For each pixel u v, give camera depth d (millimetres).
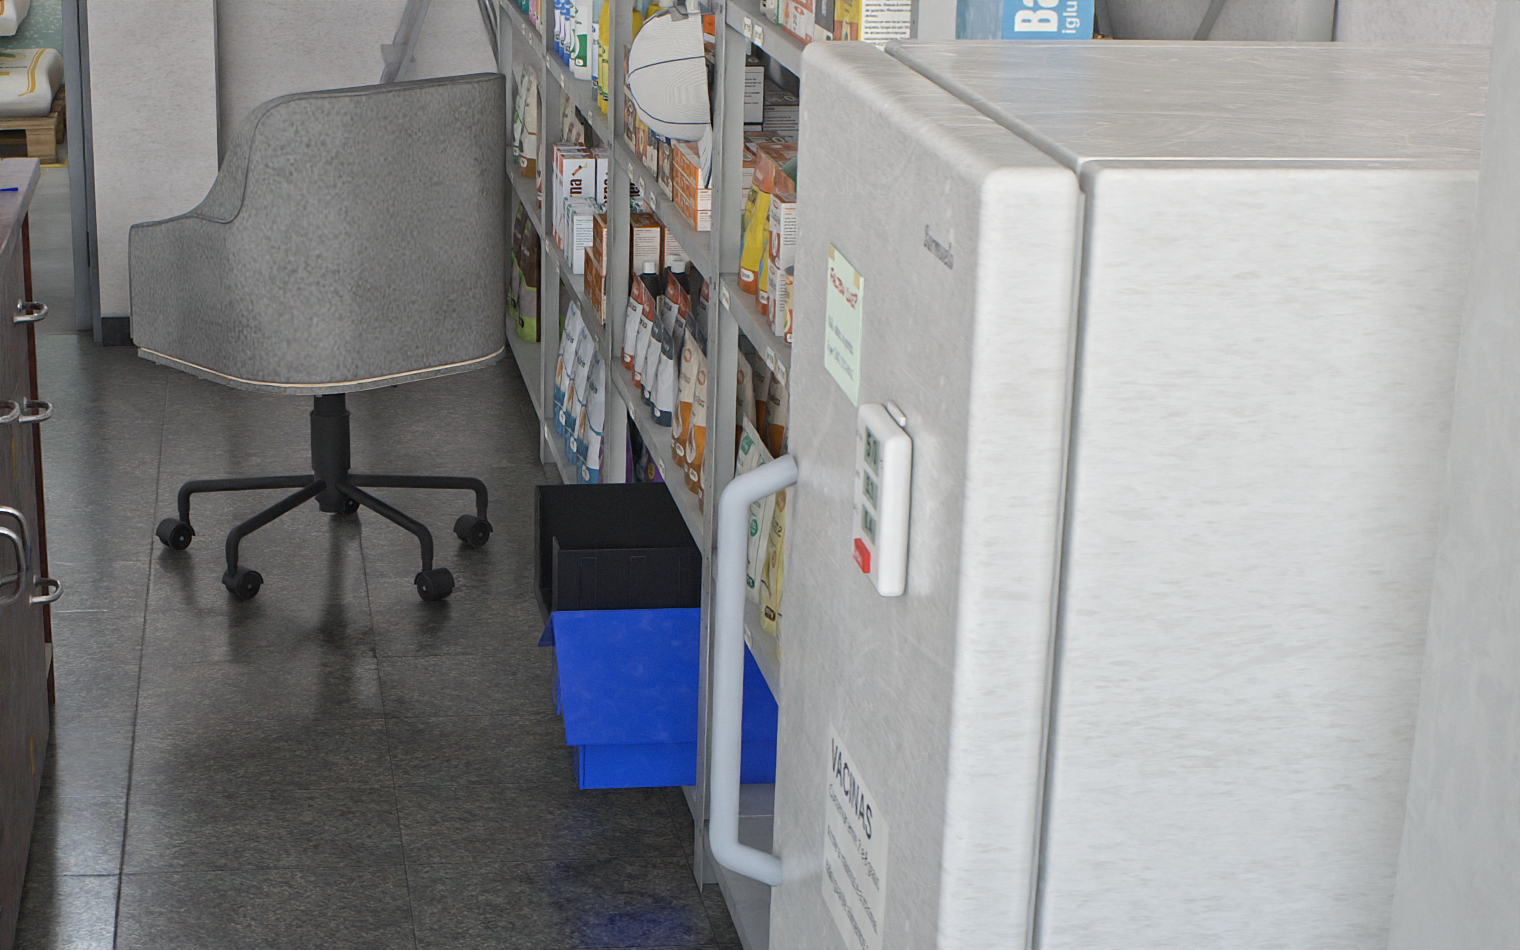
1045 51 1994
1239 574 1633
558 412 6186
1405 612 1649
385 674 5066
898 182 1748
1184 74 1893
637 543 5118
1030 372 1579
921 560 1726
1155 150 1601
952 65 1921
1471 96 1821
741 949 4006
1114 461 1602
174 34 7144
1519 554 1350
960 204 1596
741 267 3757
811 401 2054
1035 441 1594
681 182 4249
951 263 1622
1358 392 1596
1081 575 1626
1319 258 1565
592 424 5685
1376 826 1700
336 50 7963
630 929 4070
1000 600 1629
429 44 7974
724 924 4084
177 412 6784
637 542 5118
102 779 4610
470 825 4426
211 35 7151
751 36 3532
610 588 4732
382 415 6744
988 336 1571
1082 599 1632
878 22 2967
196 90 7201
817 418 2034
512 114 7918
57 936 4056
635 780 4287
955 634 1647
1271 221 1555
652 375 4733
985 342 1573
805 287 2061
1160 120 1704
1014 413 1587
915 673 1753
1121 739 1667
